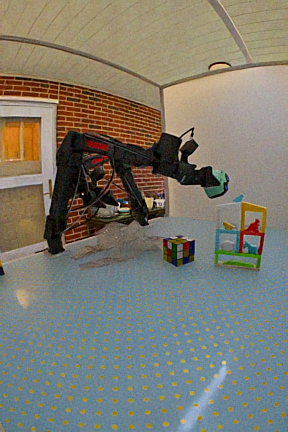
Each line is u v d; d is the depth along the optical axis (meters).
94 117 2.234
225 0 0.613
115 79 1.992
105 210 2.218
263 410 0.127
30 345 0.254
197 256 0.632
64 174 0.588
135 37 1.175
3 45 0.822
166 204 1.325
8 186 1.621
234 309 0.344
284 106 0.701
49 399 0.160
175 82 1.044
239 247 0.500
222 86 0.883
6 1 0.373
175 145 0.481
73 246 0.789
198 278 0.488
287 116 0.709
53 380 0.193
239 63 1.482
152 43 1.279
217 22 0.891
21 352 0.233
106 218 2.216
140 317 0.350
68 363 0.230
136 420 0.145
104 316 0.353
